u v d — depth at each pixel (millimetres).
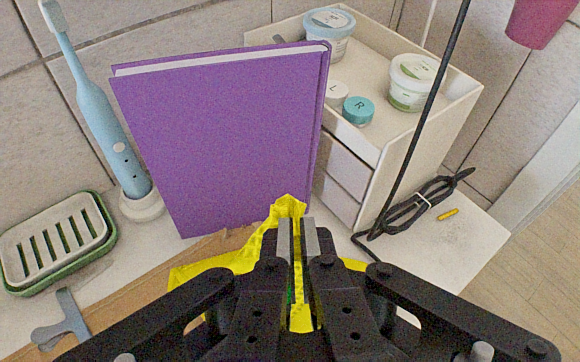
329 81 347
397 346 103
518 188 535
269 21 406
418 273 362
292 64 231
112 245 358
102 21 286
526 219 562
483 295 1180
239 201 345
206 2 339
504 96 493
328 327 79
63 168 356
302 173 334
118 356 77
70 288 336
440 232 394
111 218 390
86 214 389
